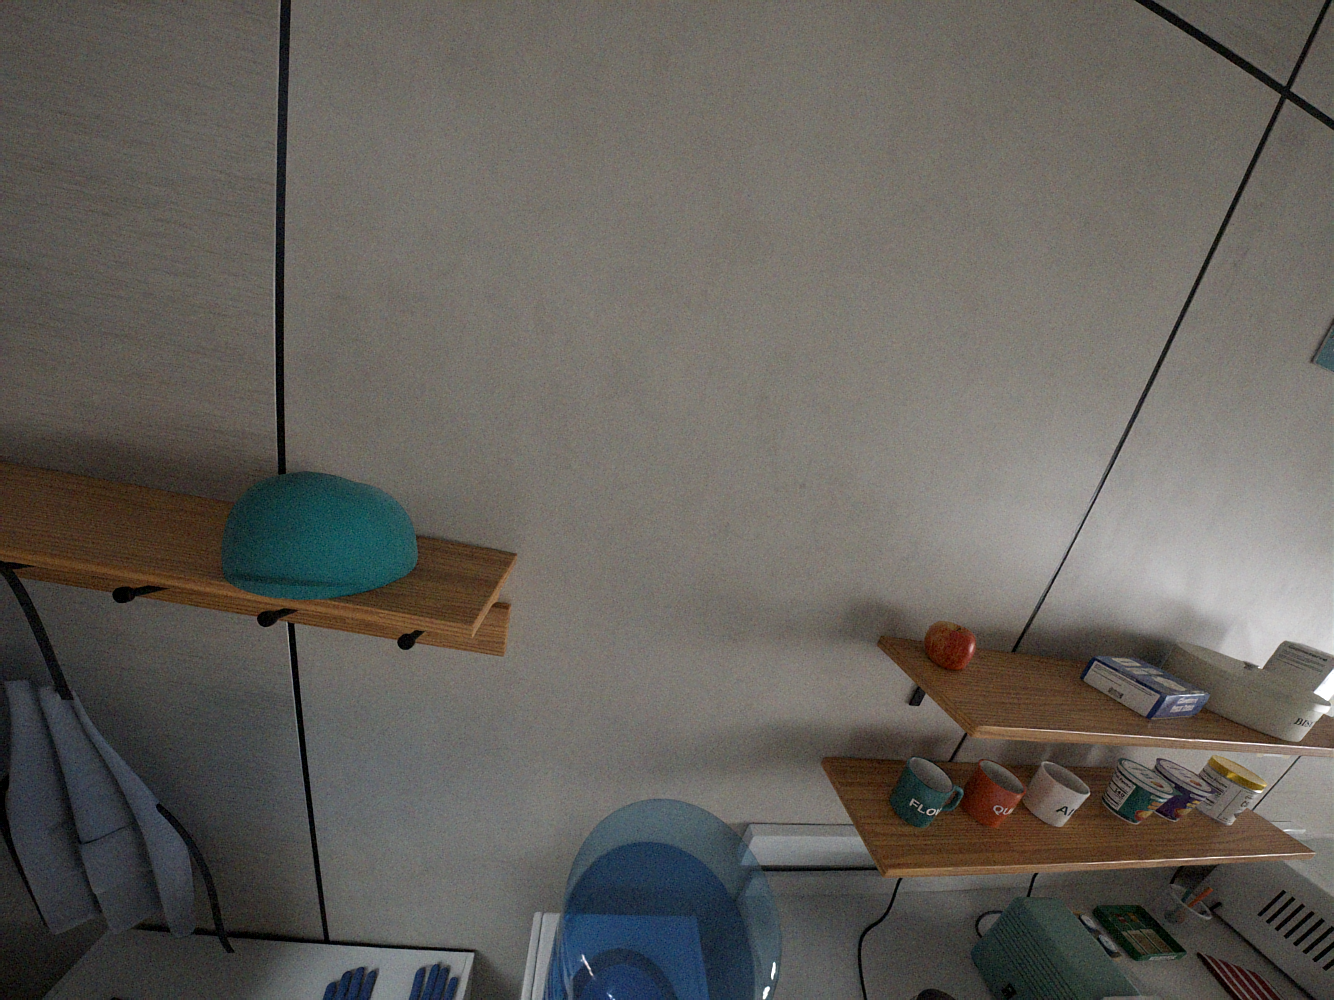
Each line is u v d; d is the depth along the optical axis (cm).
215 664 59.8
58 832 59.3
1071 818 73.3
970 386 58.0
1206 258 55.5
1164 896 96.4
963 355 56.5
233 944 77.2
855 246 50.7
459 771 70.7
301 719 64.6
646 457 56.7
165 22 36.9
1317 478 70.9
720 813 80.6
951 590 69.1
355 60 39.7
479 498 56.1
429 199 44.6
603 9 40.6
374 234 45.1
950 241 51.5
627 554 60.8
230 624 58.0
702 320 51.9
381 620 38.7
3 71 36.4
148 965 71.0
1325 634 86.2
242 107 39.9
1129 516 68.5
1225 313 58.3
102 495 45.5
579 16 40.6
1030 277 53.9
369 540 39.5
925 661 63.7
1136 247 53.9
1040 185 50.2
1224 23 45.8
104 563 34.3
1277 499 71.3
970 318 54.9
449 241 46.2
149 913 67.4
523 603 61.6
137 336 45.4
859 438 58.8
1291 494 71.4
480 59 40.9
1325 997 80.7
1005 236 51.9
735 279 50.7
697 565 62.5
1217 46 46.7
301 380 49.0
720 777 77.2
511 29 40.4
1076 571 71.0
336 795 70.0
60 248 41.7
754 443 57.6
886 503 62.5
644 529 59.9
